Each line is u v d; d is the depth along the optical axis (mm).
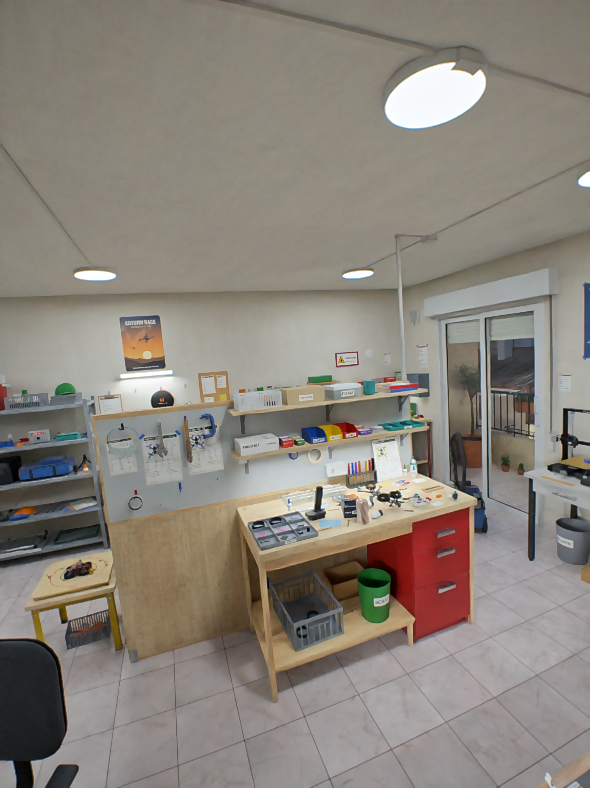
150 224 2043
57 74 935
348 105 1167
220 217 2030
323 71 1012
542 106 1219
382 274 3929
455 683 1885
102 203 1727
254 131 1271
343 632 2047
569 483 2561
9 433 3631
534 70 1045
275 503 2345
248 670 2078
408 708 1771
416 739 1618
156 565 2184
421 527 2089
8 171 1369
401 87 1047
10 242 2106
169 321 4062
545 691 1783
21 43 828
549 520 3311
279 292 4454
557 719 1636
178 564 2228
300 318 4570
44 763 1602
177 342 4108
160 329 4036
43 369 3690
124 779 1526
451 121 1285
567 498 2516
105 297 3829
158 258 2711
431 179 1743
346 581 2523
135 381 3994
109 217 1896
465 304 3830
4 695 1090
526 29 897
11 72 909
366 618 2134
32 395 3384
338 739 1649
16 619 2631
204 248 2565
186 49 899
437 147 1457
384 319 4970
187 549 2239
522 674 1895
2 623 2592
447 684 1884
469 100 1115
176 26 831
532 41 936
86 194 1621
